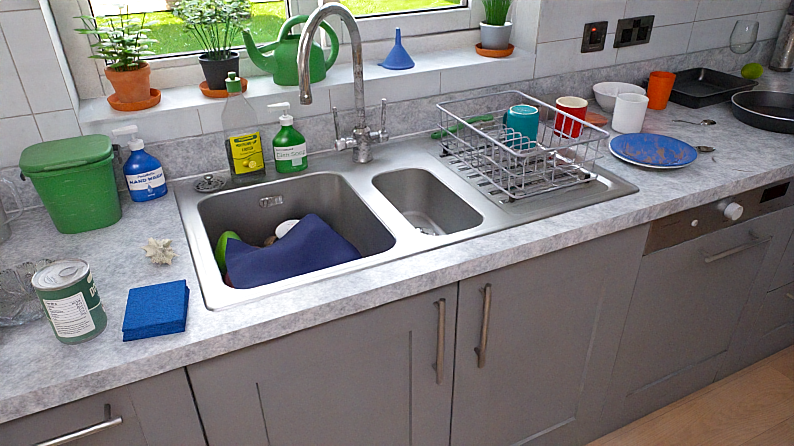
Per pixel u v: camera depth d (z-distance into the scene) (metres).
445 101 1.533
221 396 0.928
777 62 1.990
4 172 1.146
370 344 1.034
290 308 0.898
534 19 1.579
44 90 1.120
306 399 1.028
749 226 1.433
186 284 0.957
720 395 1.881
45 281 0.793
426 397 1.172
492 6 1.547
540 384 1.356
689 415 1.812
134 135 1.162
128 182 1.185
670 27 1.789
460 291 1.064
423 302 1.034
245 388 0.942
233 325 0.864
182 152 1.285
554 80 1.666
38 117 1.138
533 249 1.072
